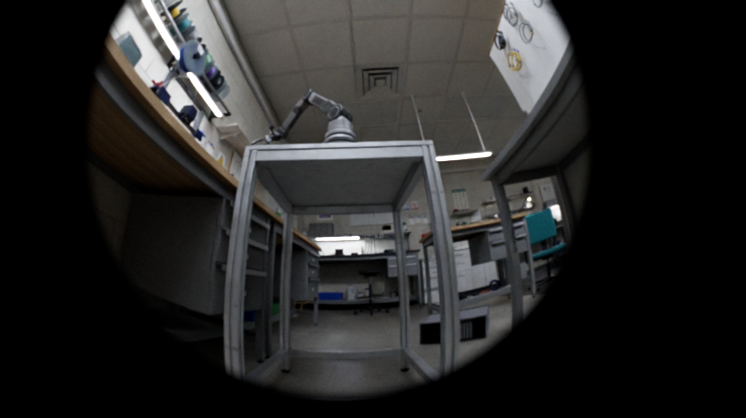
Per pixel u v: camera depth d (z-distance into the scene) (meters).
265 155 0.707
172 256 0.723
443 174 4.601
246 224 0.602
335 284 3.741
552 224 1.950
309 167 0.818
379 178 0.902
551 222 1.971
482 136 3.900
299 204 1.160
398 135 3.870
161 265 0.702
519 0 0.982
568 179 0.827
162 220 0.811
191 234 0.771
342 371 0.777
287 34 2.288
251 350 0.980
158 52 1.154
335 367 0.833
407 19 2.133
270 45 2.393
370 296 2.888
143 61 1.028
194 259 0.715
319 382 0.641
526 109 1.205
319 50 2.480
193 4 1.445
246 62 2.476
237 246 0.556
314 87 2.956
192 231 0.777
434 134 3.849
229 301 0.476
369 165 0.810
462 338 0.968
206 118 1.726
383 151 0.698
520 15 1.027
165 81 0.931
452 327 0.423
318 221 4.417
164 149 0.554
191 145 0.633
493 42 1.468
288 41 2.363
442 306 0.471
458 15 2.029
